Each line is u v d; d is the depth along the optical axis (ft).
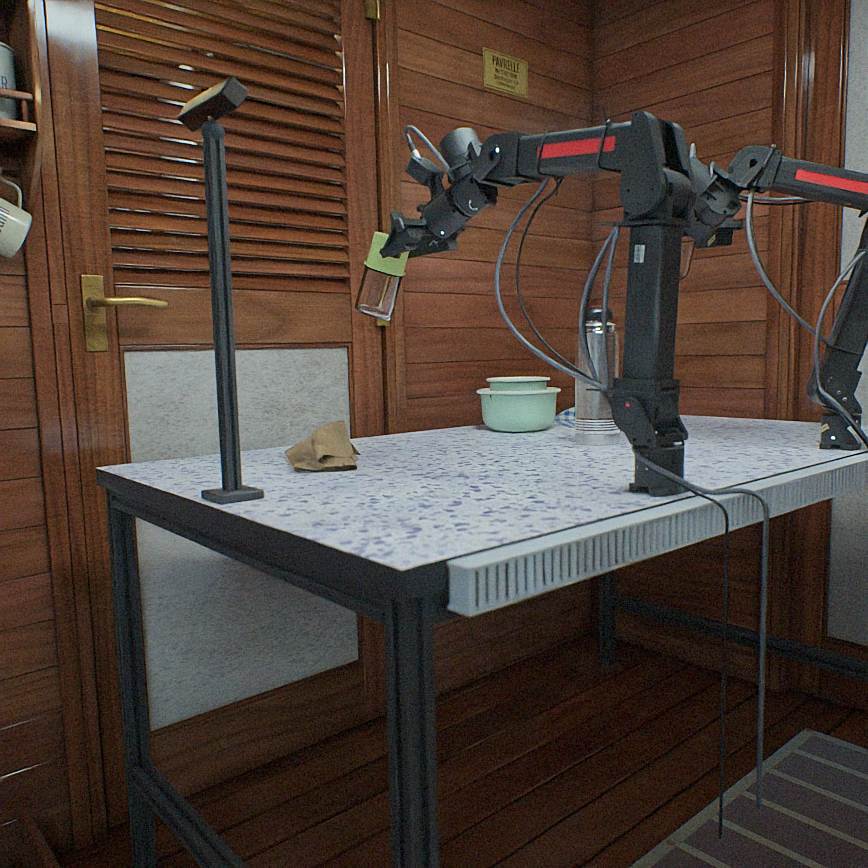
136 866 4.485
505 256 6.913
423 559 2.232
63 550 4.563
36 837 4.235
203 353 5.131
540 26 7.000
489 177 3.542
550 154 3.305
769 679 6.708
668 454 3.062
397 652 2.279
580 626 8.052
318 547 2.473
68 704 4.646
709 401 6.925
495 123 6.712
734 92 6.489
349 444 3.983
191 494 3.360
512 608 7.317
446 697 6.714
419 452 4.565
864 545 6.159
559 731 6.077
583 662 7.391
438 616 2.284
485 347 6.827
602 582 7.238
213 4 5.039
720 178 4.249
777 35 6.149
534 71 6.989
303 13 5.484
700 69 6.696
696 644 7.255
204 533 3.313
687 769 5.492
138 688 4.353
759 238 6.445
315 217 5.652
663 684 6.872
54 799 4.663
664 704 6.490
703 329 6.902
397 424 6.186
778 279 6.324
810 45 6.083
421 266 6.273
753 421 5.912
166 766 5.133
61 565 4.562
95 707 4.754
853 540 6.218
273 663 5.662
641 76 7.134
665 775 5.422
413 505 3.012
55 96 4.396
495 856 4.599
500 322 6.931
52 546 4.521
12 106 3.998
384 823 4.946
